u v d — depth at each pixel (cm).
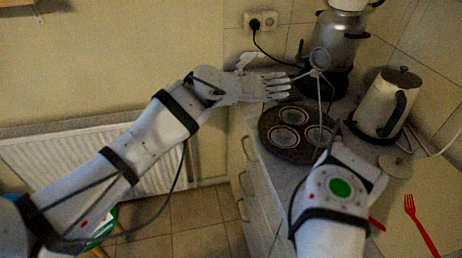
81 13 84.1
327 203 30.1
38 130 107.0
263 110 91.8
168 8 89.5
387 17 89.2
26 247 26.9
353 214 29.3
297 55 89.6
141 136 40.1
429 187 66.2
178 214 155.8
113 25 89.2
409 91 66.9
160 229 148.4
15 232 25.2
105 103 110.7
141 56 99.7
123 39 93.4
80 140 106.4
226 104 55.1
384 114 72.8
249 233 121.9
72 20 84.9
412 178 68.5
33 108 104.2
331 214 28.9
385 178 34.3
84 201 33.8
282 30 105.8
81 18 85.2
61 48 90.4
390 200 63.3
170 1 88.1
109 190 34.7
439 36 72.1
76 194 31.9
